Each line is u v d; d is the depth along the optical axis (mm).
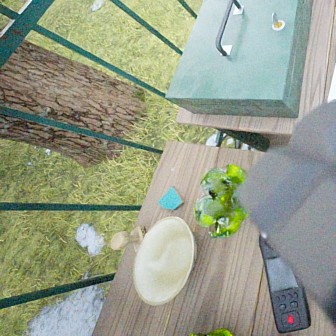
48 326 1313
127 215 1422
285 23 456
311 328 359
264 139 837
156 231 448
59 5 3244
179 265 442
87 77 1581
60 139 1459
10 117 1254
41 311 1365
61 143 1483
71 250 1488
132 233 492
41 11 591
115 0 757
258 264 417
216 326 394
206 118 521
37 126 1355
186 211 500
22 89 1260
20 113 560
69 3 3176
